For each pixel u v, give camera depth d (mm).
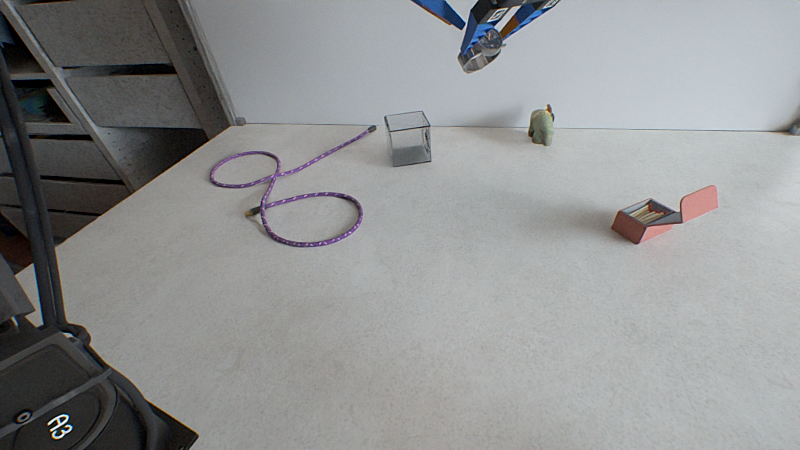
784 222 456
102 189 1375
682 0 557
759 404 290
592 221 489
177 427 310
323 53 745
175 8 887
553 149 662
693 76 619
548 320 370
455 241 481
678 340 340
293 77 797
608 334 351
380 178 631
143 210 613
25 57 1339
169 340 391
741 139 632
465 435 290
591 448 275
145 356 377
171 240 537
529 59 662
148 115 1077
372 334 375
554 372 326
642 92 654
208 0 729
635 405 297
